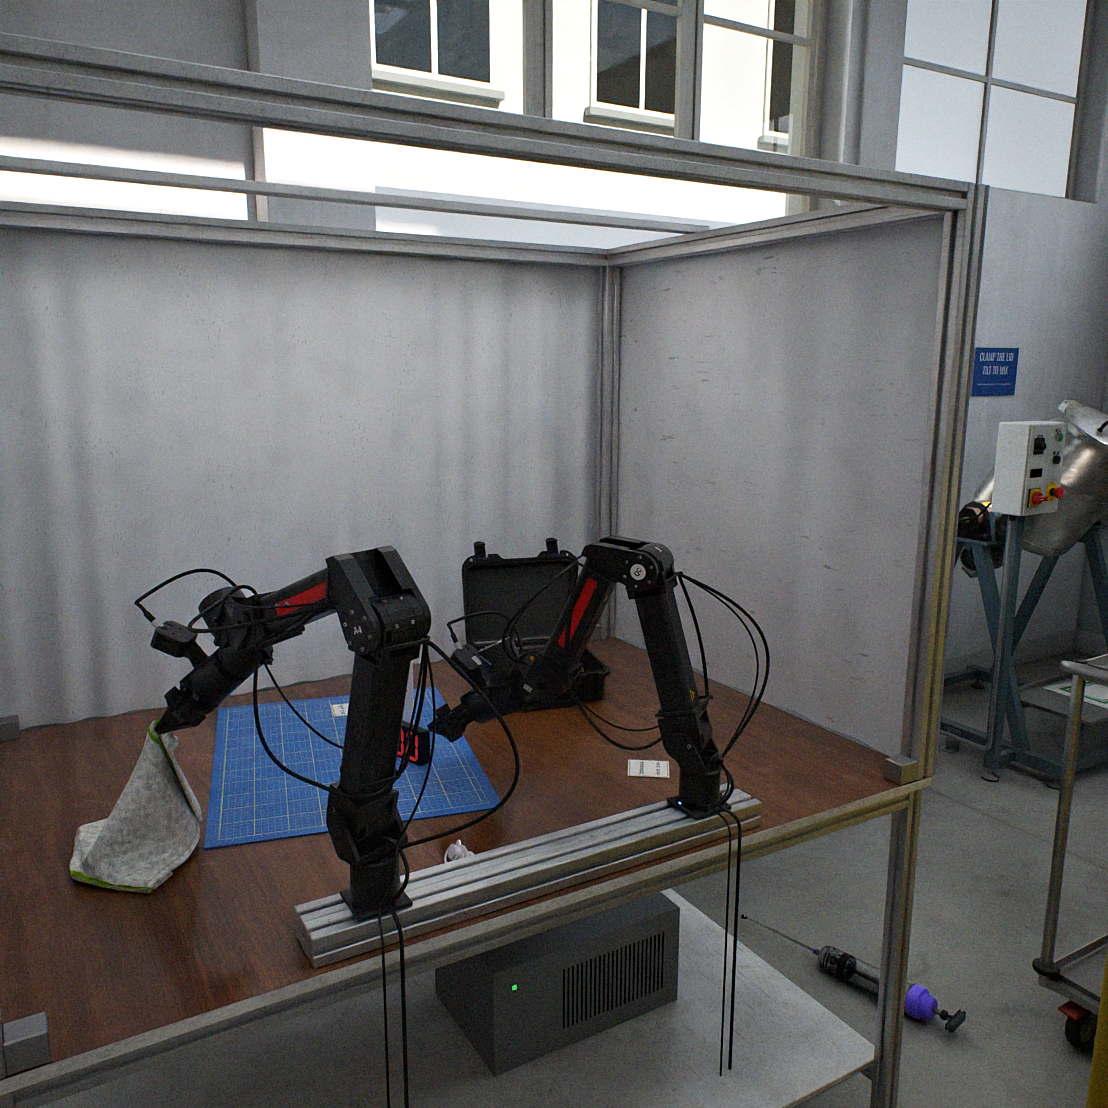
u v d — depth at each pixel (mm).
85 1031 1011
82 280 1753
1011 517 3260
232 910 1232
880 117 3710
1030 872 2863
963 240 1446
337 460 2067
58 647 1839
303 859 1358
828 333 1762
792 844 1501
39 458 1769
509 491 2300
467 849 1387
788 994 1952
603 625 2443
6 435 1742
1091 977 2151
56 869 1332
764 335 1906
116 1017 1032
